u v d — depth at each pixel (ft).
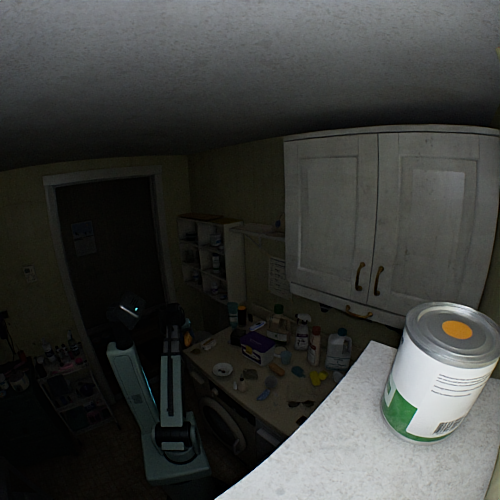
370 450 0.564
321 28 0.938
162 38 0.979
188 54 1.204
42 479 2.762
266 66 1.448
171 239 7.039
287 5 0.765
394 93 1.755
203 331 7.939
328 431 0.672
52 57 0.827
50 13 0.480
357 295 2.908
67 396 4.679
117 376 2.595
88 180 5.125
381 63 1.238
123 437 5.044
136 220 10.621
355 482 0.464
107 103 1.802
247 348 4.342
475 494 0.213
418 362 0.545
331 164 2.818
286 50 1.211
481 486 0.226
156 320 11.234
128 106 2.003
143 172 6.032
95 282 9.638
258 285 5.833
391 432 0.609
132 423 5.577
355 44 1.056
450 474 0.355
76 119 2.022
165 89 1.736
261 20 0.895
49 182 4.425
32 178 4.160
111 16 0.682
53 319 4.888
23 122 1.591
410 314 0.698
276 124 3.391
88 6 0.554
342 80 1.633
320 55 1.249
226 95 2.043
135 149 4.722
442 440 0.493
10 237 3.979
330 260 3.112
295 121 3.188
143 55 1.123
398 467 0.470
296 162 3.159
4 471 1.450
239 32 1.005
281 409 3.301
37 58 0.766
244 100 2.222
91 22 0.674
